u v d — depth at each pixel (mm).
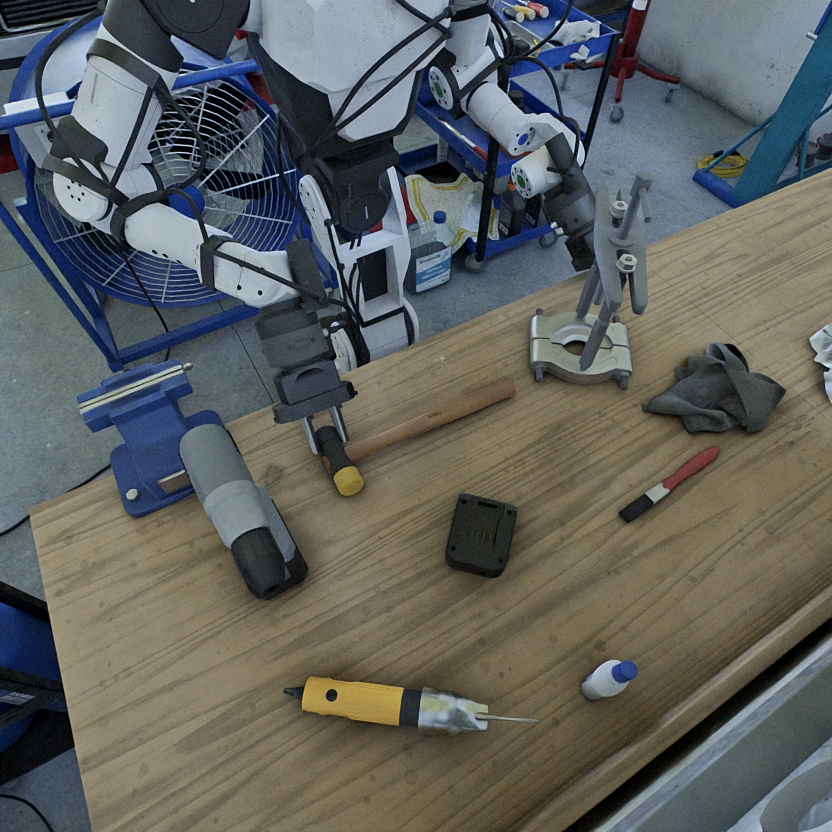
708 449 835
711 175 2679
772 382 881
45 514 772
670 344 969
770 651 627
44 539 751
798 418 884
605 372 895
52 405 1915
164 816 582
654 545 760
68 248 1660
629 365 905
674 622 702
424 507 787
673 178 2745
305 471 817
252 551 512
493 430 862
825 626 709
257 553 511
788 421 880
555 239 2392
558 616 704
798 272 1082
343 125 771
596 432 863
